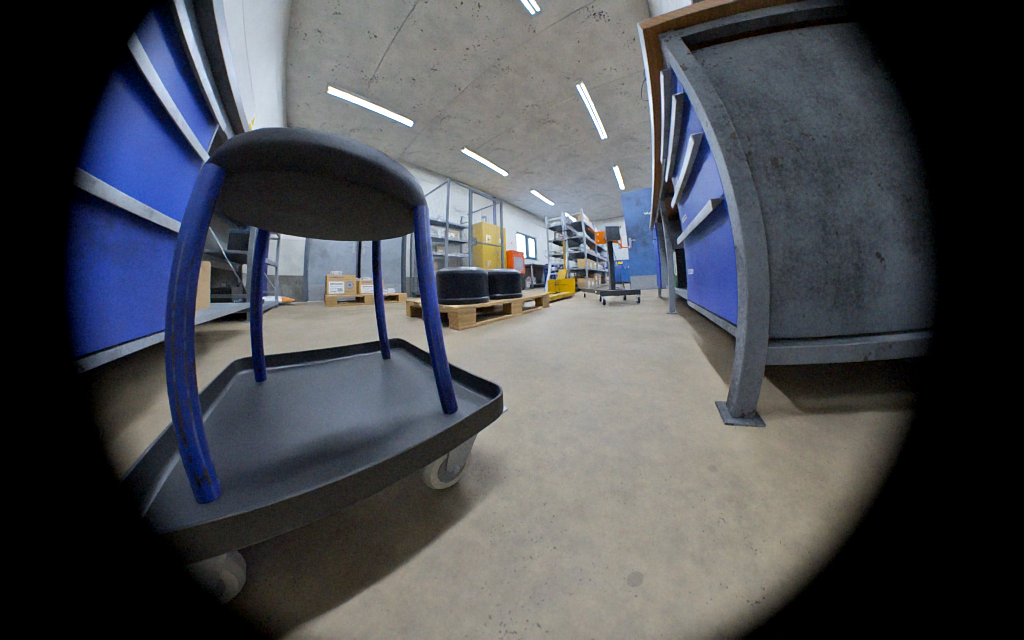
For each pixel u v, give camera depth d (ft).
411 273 13.274
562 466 0.695
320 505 0.192
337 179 0.430
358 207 0.641
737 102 0.647
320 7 2.286
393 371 1.061
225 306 1.587
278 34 2.144
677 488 0.412
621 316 4.150
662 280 5.542
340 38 3.608
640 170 14.262
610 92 7.211
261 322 0.655
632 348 2.147
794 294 0.530
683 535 0.232
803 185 0.456
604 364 1.835
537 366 1.977
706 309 1.434
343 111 7.128
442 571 0.242
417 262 0.733
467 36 4.793
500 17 4.106
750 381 0.593
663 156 2.212
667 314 3.706
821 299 0.404
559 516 0.440
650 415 0.925
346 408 0.620
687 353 1.655
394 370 1.077
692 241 1.782
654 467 0.556
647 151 11.519
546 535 0.370
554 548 0.319
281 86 4.065
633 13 3.273
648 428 0.820
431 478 0.529
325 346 2.211
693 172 1.334
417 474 0.636
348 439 0.454
